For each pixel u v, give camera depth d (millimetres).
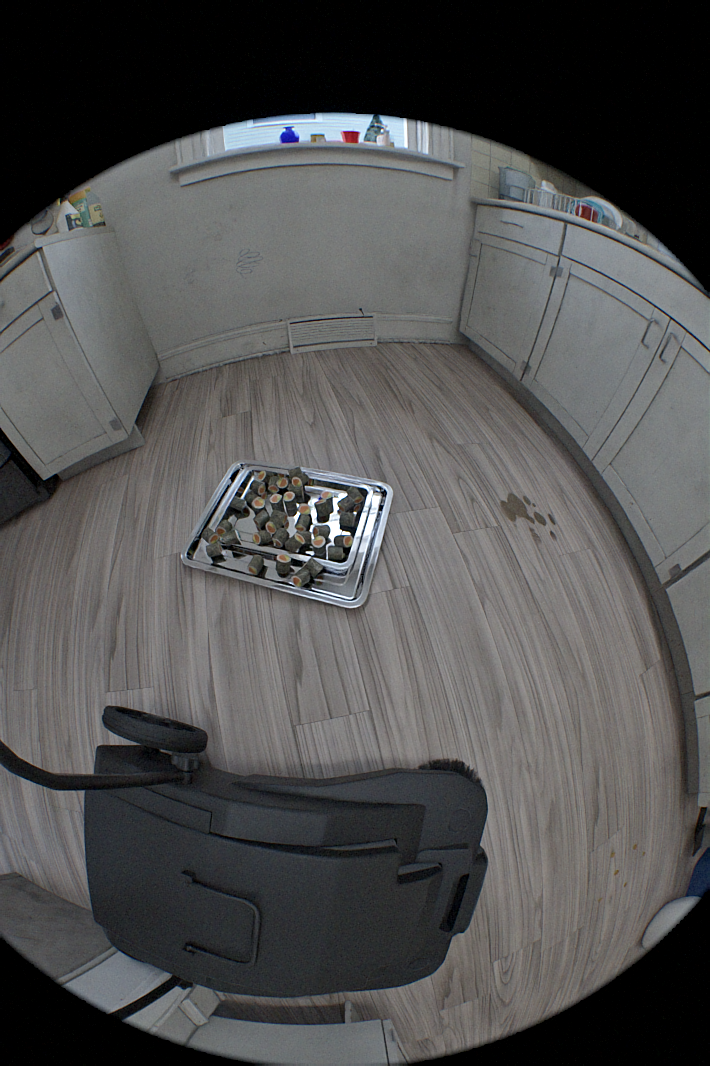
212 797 319
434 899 305
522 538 721
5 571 750
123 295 595
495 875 406
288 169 300
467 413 935
